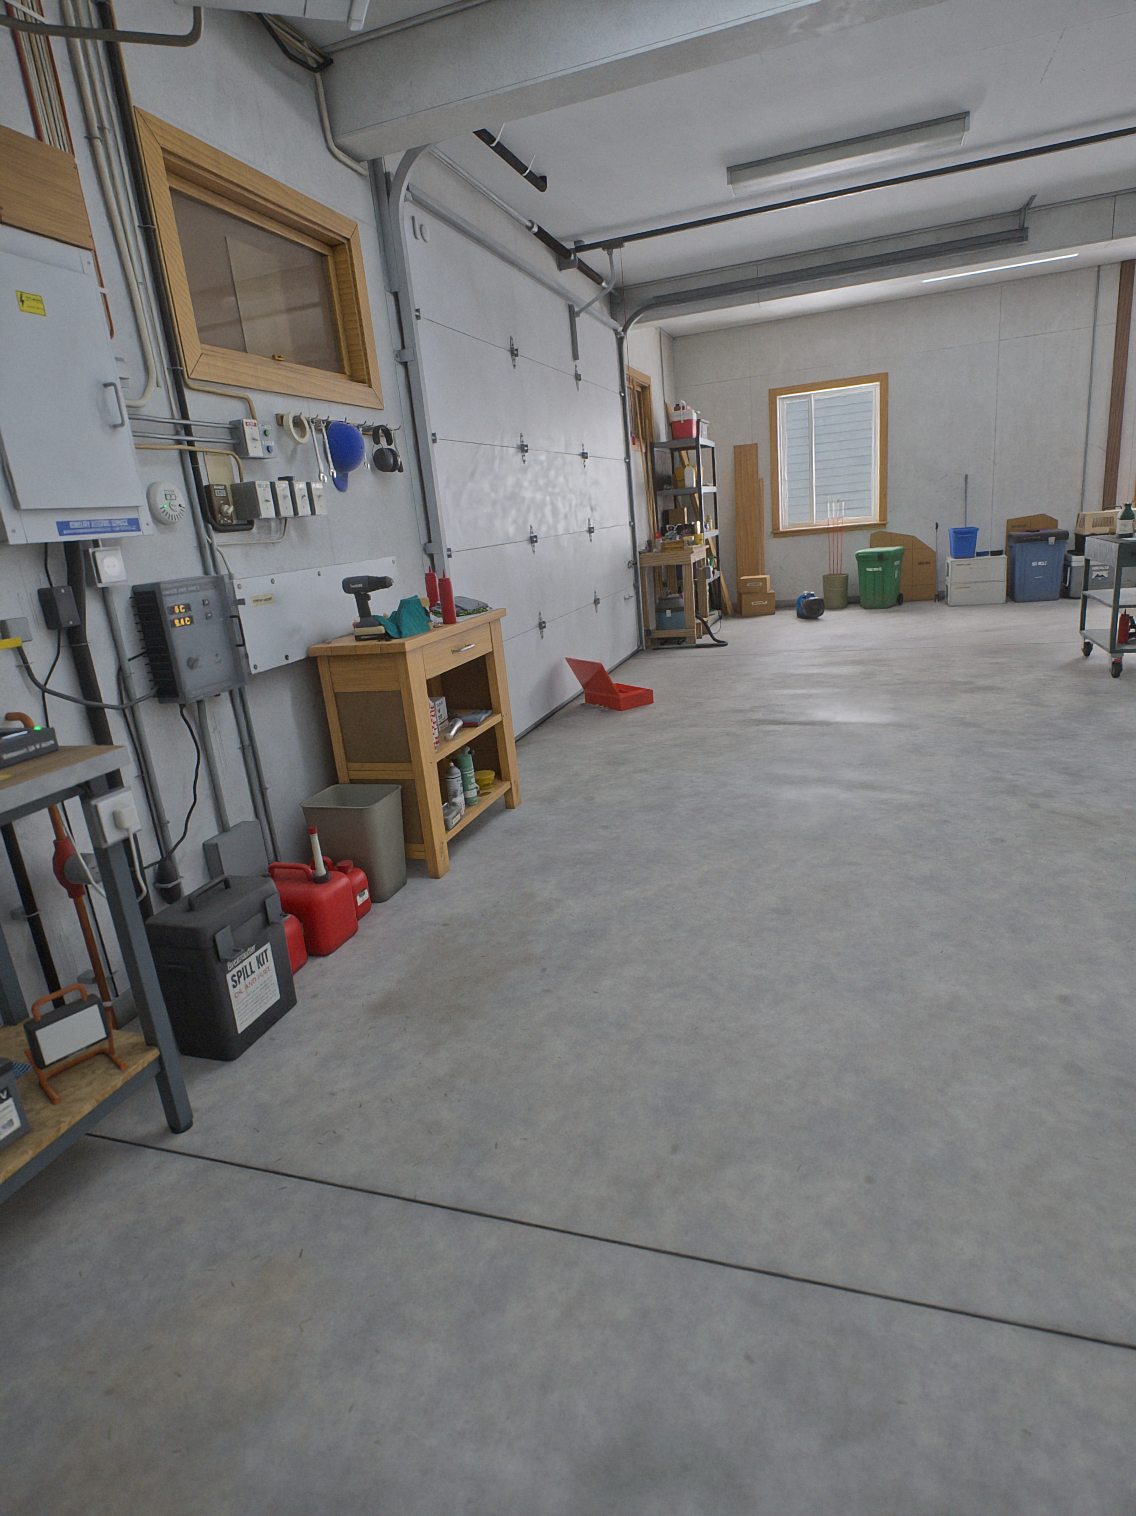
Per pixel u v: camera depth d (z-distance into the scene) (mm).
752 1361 1265
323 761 3236
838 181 5053
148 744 2412
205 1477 1182
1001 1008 2041
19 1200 1737
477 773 3724
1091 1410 1155
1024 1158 1589
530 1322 1362
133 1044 1847
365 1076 2024
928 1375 1221
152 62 2453
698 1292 1385
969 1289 1344
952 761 3853
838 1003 2125
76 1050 1727
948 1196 1522
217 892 2214
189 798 2589
